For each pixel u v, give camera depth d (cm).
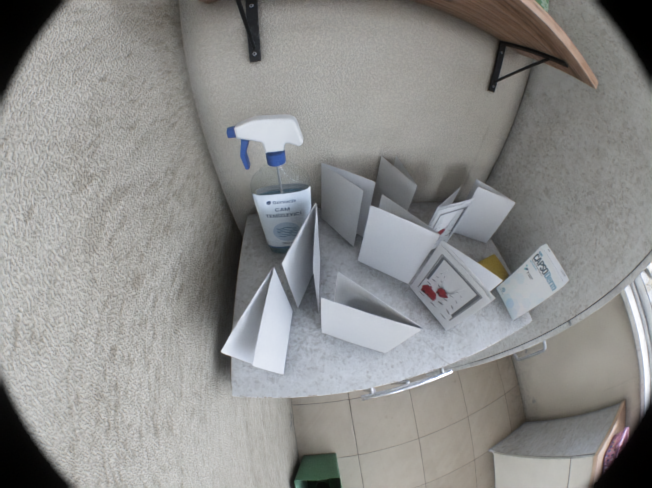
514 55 19.2
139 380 11.1
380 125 34.9
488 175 46.3
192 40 16.8
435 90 29.0
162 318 18.0
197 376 21.6
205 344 26.6
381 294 35.4
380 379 26.1
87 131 7.0
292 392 24.7
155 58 12.5
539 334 29.1
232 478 16.1
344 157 39.8
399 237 30.2
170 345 18.1
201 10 13.1
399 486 49.5
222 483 13.2
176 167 23.1
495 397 75.4
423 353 28.4
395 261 34.3
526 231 35.5
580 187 18.6
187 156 25.9
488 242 43.6
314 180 43.4
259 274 37.3
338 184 35.5
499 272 33.9
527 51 13.7
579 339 41.5
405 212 29.1
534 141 28.1
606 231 13.2
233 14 15.6
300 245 27.3
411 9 17.0
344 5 17.1
